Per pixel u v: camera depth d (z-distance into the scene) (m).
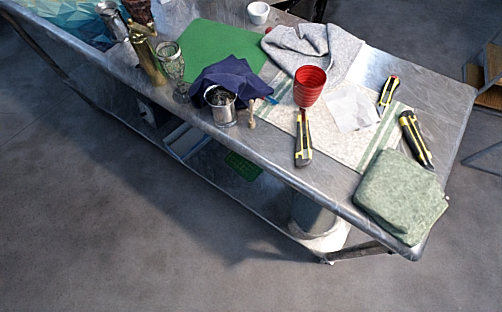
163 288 1.271
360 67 0.756
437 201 0.535
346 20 2.297
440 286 1.265
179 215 1.448
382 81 0.728
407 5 2.399
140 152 1.649
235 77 0.613
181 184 1.539
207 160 1.314
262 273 1.300
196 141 1.316
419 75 0.738
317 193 0.568
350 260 1.325
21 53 2.119
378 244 0.627
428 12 2.344
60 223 1.432
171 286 1.275
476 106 1.776
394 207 0.516
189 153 1.287
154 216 1.446
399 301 1.235
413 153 0.614
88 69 1.643
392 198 0.526
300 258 1.332
